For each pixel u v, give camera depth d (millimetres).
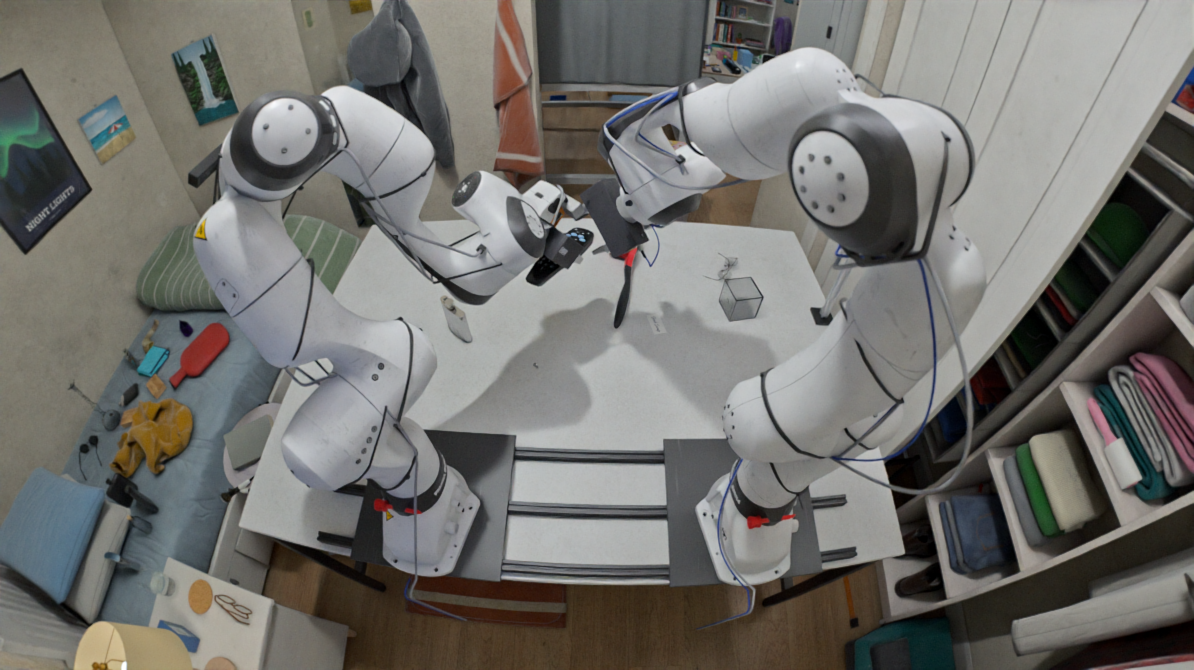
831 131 241
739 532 659
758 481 596
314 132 343
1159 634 318
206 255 333
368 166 455
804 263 1255
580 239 919
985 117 567
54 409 964
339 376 484
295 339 406
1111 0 228
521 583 1397
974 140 615
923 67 722
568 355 1031
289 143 322
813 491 806
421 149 491
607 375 996
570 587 1397
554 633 1291
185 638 645
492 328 1085
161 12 956
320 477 439
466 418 925
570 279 1194
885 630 1120
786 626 1264
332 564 1040
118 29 937
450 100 1506
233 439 1028
